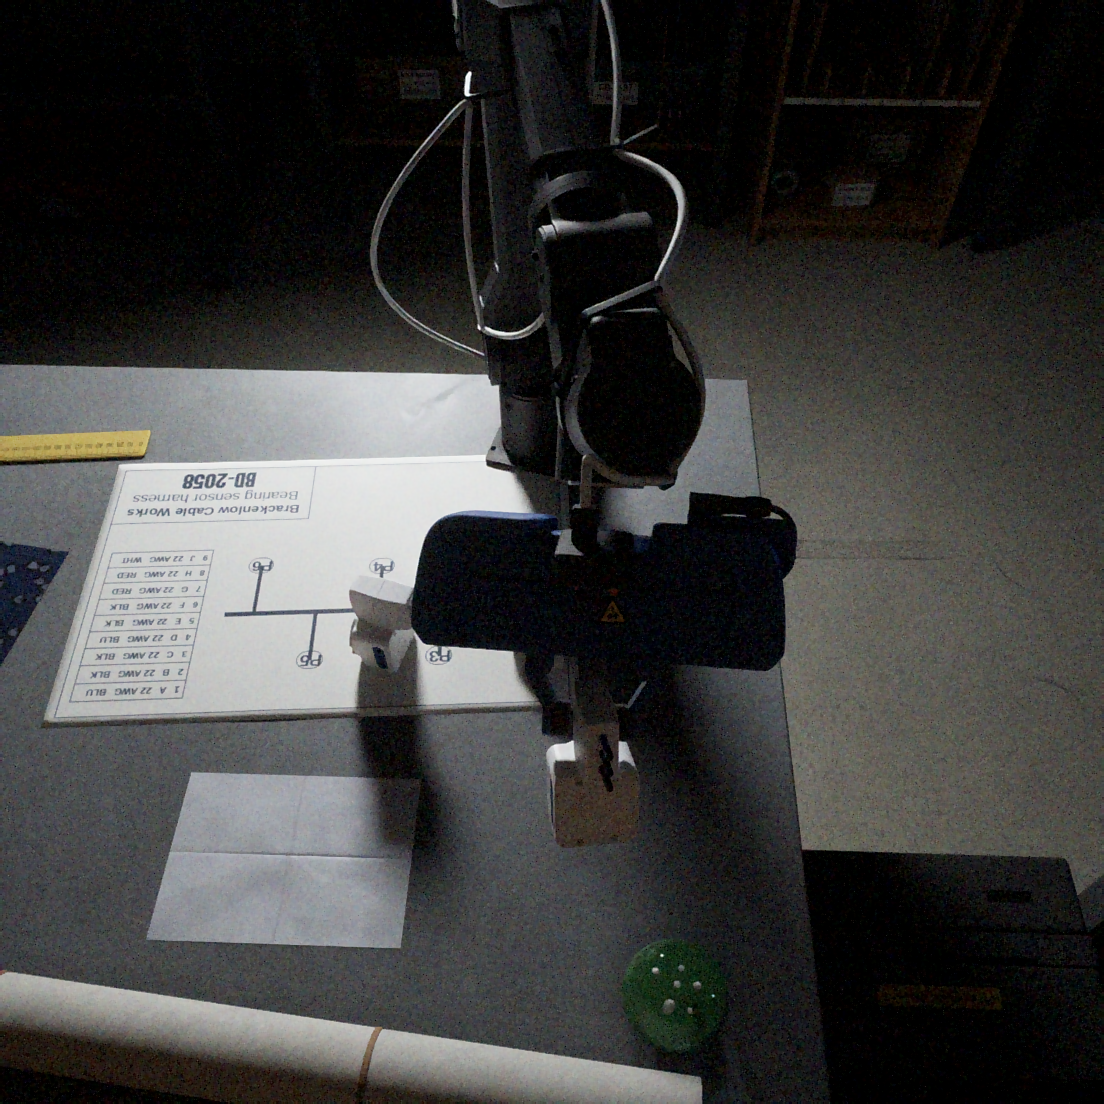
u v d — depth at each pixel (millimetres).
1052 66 2188
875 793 1700
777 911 712
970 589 1952
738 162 2828
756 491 947
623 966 690
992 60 2223
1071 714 1788
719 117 2411
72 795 767
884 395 2273
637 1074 611
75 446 981
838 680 1832
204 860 736
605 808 558
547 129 562
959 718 1784
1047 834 1656
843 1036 1050
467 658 838
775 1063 654
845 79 2329
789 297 2480
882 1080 1039
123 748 790
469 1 621
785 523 535
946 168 2493
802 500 2088
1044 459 2155
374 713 808
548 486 951
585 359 478
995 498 2090
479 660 837
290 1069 606
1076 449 2172
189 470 964
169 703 814
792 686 1825
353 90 2657
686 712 807
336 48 2931
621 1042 662
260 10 2852
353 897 719
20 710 811
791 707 1799
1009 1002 1069
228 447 983
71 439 987
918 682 1829
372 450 980
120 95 2423
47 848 742
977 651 1867
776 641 526
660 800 763
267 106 3022
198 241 2625
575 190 526
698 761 782
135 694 819
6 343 2390
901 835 1656
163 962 693
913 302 2467
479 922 709
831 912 1127
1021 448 2174
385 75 2520
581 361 492
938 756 1741
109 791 769
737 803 761
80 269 2557
